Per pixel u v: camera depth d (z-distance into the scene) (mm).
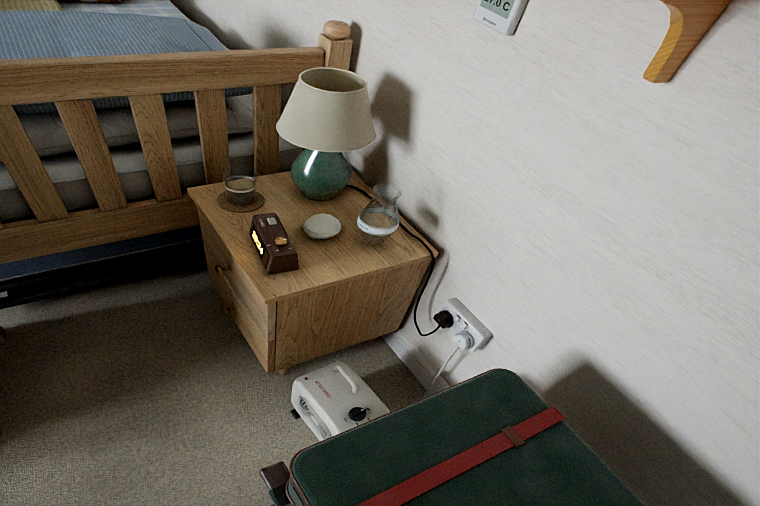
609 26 643
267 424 1343
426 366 1444
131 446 1243
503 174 909
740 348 667
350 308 1203
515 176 886
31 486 1144
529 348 1043
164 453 1244
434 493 653
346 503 627
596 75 685
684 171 638
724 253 636
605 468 718
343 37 1076
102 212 1193
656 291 740
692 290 692
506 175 903
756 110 547
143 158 1185
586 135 735
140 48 1061
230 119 1234
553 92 752
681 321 725
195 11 1925
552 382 1023
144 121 1045
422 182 1127
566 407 1017
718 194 614
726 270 643
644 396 837
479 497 659
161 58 945
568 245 848
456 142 980
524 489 676
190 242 1571
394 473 665
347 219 1176
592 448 999
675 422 804
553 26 708
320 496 628
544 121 787
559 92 744
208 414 1337
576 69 706
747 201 590
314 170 1113
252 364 1472
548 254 894
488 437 726
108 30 1089
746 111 555
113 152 1170
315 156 1100
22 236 1140
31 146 977
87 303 1535
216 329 1542
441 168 1051
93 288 1580
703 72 575
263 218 1030
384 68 1076
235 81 1057
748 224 599
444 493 655
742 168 581
